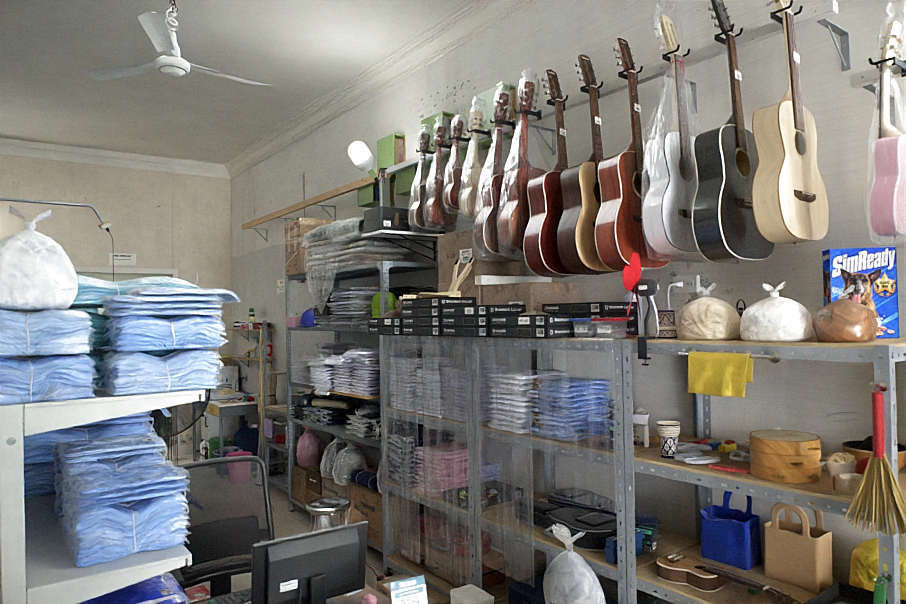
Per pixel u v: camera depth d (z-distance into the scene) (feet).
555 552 9.267
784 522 8.143
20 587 5.740
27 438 8.869
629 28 10.409
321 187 19.740
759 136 7.180
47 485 8.977
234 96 18.230
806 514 8.182
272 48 15.045
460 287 12.008
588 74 9.735
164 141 22.618
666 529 9.873
